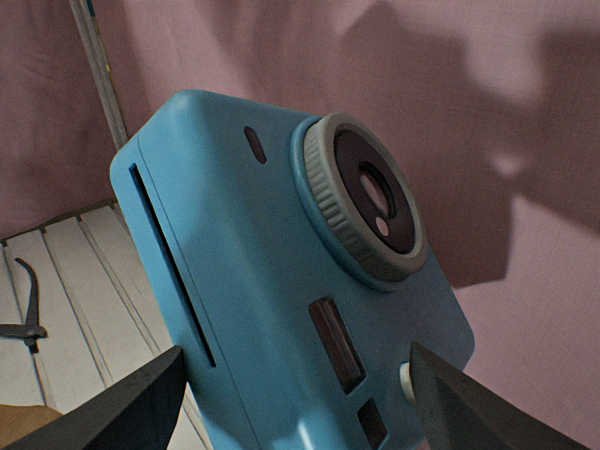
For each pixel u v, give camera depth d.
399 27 0.204
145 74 0.553
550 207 0.193
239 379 0.104
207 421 0.113
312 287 0.111
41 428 0.077
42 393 0.473
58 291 0.604
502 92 0.183
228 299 0.103
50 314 0.568
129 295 0.593
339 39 0.242
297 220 0.120
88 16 0.622
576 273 0.192
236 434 0.107
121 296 0.609
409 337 0.140
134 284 0.611
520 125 0.185
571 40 0.158
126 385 0.093
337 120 0.144
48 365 0.500
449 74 0.195
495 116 0.190
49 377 0.487
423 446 0.367
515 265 0.220
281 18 0.287
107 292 0.599
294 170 0.128
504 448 0.075
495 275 0.232
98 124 0.735
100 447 0.077
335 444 0.094
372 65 0.226
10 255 0.695
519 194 0.201
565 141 0.176
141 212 0.118
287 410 0.096
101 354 0.512
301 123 0.142
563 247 0.195
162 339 0.527
